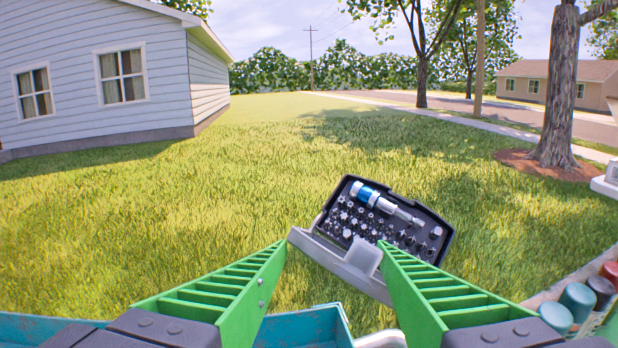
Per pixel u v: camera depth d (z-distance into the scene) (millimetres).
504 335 52
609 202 1801
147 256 1582
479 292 81
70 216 2030
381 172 3162
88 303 1142
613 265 351
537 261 1322
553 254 1356
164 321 64
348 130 5920
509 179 2611
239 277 106
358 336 1033
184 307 77
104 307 1090
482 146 4148
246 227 2026
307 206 2312
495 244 1517
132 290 1257
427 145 4368
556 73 2741
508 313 66
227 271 115
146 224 2014
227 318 72
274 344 295
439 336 61
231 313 75
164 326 62
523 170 2975
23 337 230
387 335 255
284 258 170
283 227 1955
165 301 78
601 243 1322
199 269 1481
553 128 2922
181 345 55
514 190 2351
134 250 1587
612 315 369
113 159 4171
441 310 78
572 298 302
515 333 51
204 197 2585
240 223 2058
